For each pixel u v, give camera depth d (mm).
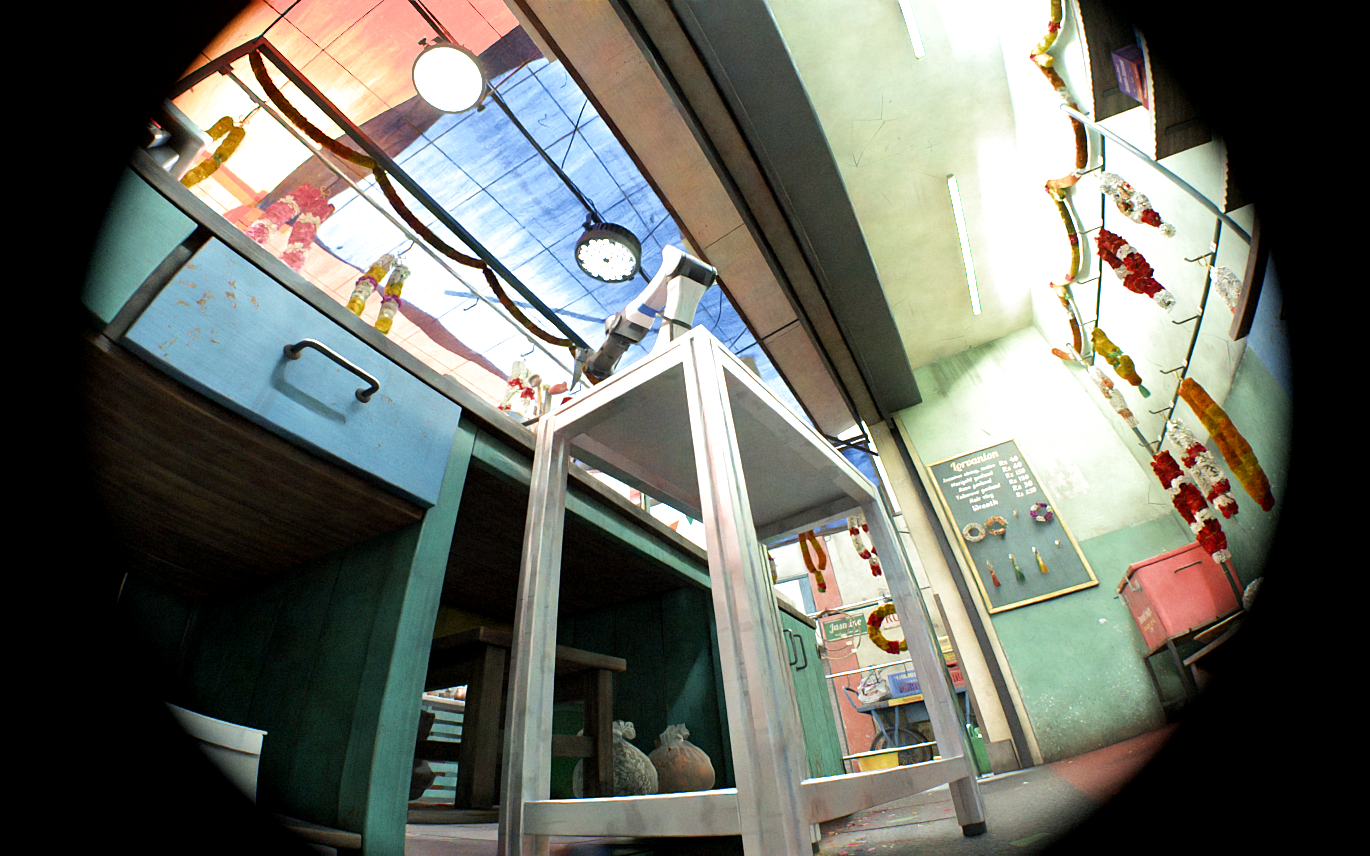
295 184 2298
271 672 674
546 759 557
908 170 2671
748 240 2748
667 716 1295
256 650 727
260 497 606
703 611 1425
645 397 810
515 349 3334
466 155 2323
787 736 422
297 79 1665
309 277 2750
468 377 3547
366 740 492
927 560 3110
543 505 765
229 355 502
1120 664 2297
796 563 6215
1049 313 3250
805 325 2763
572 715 1209
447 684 777
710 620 1381
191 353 465
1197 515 1798
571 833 456
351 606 668
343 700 569
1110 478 2835
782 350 3376
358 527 679
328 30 1830
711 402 663
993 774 2299
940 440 3521
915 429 3662
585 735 862
